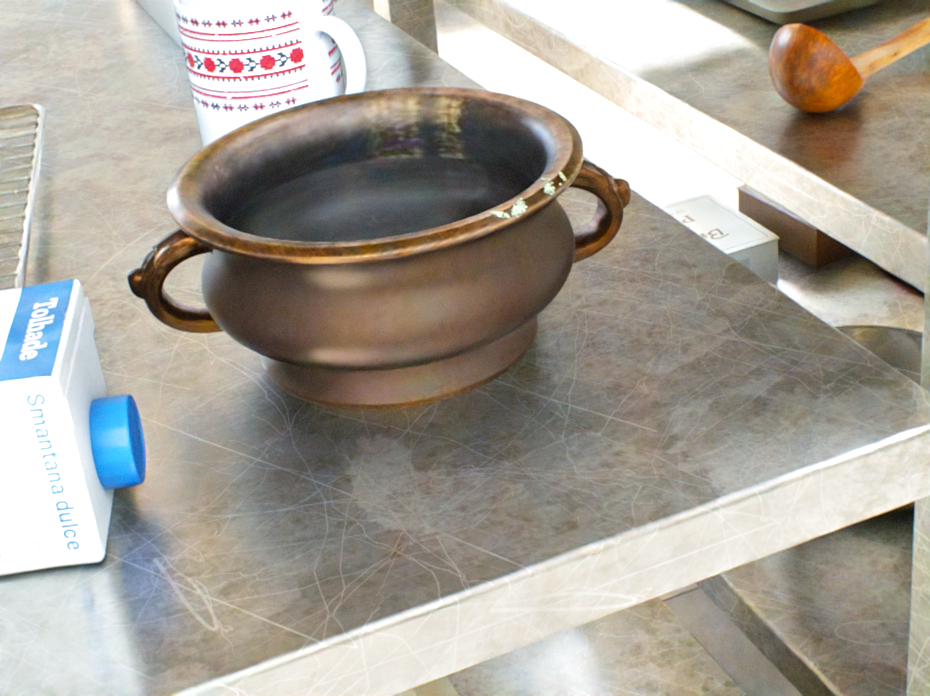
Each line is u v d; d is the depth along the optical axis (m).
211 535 0.521
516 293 0.559
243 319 0.565
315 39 0.770
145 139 0.858
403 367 0.558
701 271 0.649
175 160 0.825
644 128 2.192
